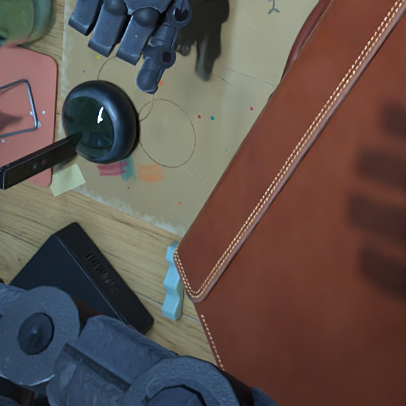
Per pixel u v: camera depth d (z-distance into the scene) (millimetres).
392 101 482
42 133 835
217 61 701
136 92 758
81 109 748
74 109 753
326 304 507
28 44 823
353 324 484
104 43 605
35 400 208
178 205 761
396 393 449
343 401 483
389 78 486
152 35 599
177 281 766
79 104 751
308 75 548
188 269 644
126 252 812
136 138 771
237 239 594
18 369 146
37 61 816
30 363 146
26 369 146
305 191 539
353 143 505
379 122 489
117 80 768
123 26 639
